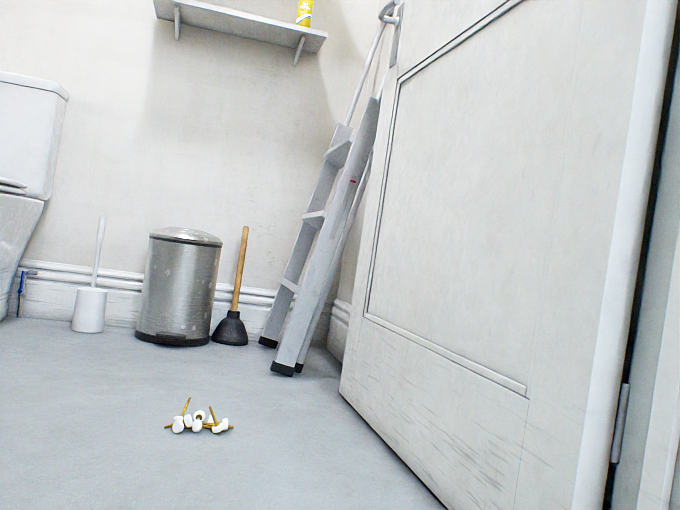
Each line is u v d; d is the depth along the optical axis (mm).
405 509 888
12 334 1685
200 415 1146
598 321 634
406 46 1394
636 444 618
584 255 671
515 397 764
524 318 784
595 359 633
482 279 907
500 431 786
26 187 1667
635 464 616
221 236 2145
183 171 2103
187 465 934
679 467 562
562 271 705
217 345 1968
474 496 827
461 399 901
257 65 2149
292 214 2203
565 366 676
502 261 858
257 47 2147
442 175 1108
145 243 2083
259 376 1611
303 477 953
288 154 2190
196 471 916
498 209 889
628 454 627
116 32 2031
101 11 2017
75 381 1308
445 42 1163
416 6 1364
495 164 917
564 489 649
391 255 1318
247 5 2132
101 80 2026
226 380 1514
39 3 1970
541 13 848
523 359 773
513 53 911
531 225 798
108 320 2046
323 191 2070
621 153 635
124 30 2037
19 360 1416
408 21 1405
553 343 703
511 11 936
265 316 2176
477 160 978
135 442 999
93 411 1125
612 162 647
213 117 2120
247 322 2161
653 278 628
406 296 1198
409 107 1339
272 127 2172
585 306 657
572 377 662
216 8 1914
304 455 1054
